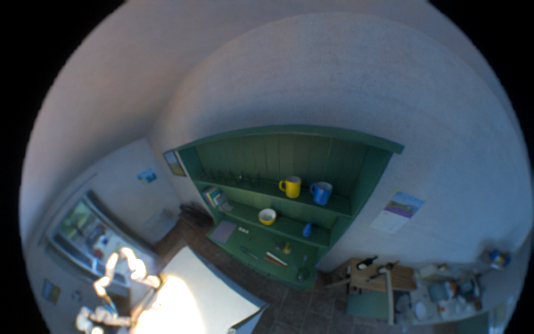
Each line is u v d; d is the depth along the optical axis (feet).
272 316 3.695
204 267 3.046
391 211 1.548
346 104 0.918
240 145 1.984
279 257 3.283
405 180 1.097
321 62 0.632
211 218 6.584
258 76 0.991
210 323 1.801
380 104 0.699
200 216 5.188
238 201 3.535
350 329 2.782
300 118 1.313
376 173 0.898
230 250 3.488
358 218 2.068
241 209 3.291
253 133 1.073
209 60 0.798
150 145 4.113
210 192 3.063
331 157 1.471
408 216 1.377
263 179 2.351
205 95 1.389
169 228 7.097
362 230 2.223
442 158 0.512
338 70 0.638
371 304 2.326
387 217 1.670
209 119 1.817
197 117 1.851
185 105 1.649
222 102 1.455
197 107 1.641
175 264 2.985
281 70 0.858
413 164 0.888
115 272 2.694
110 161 2.128
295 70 0.814
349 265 3.147
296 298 4.278
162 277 2.509
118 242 5.679
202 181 2.598
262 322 3.487
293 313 3.758
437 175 0.684
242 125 1.723
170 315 1.667
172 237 6.998
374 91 0.628
